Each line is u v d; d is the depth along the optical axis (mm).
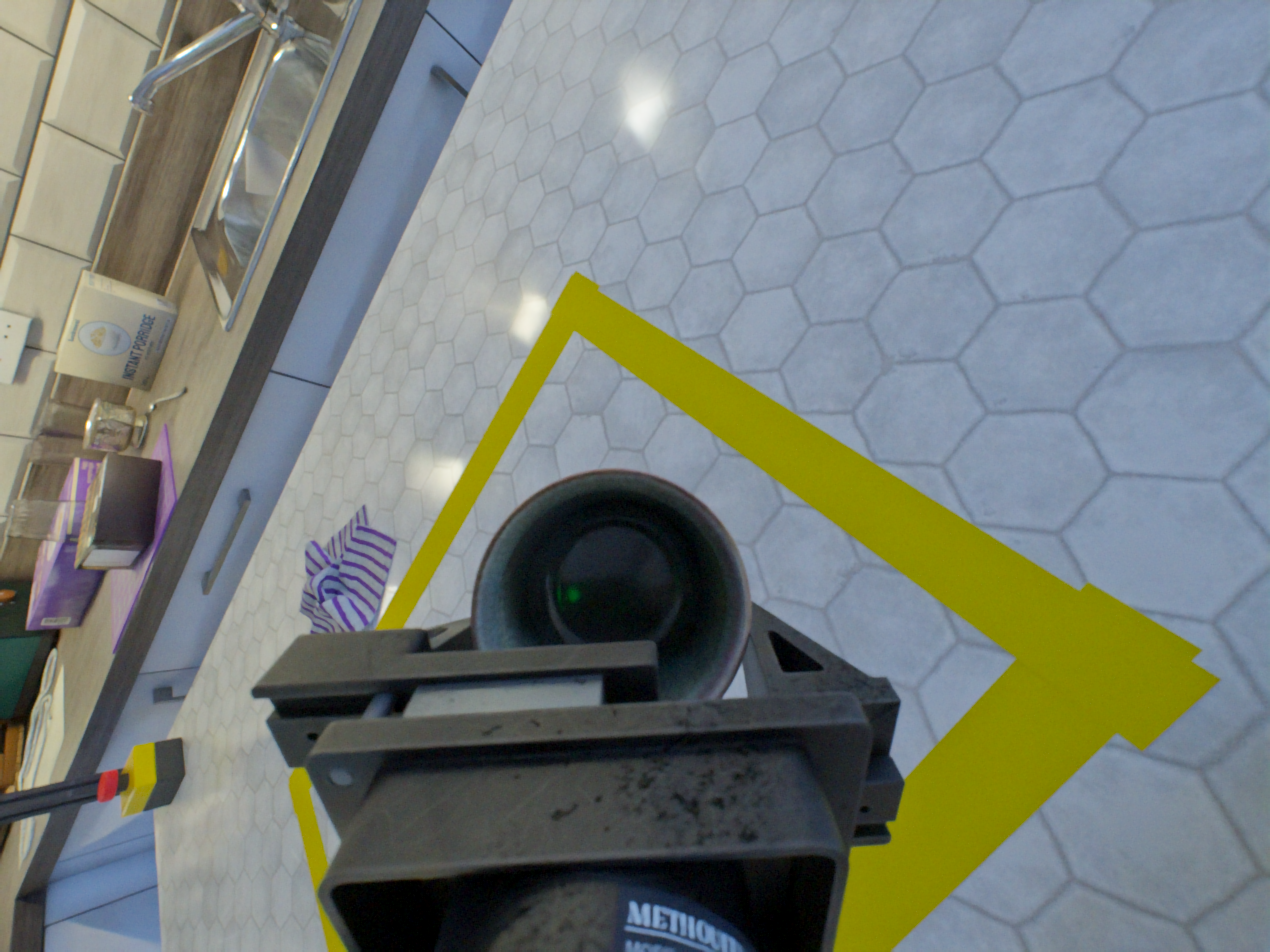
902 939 212
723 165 338
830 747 93
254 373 669
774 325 296
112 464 736
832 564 254
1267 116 189
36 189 848
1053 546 205
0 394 959
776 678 132
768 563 274
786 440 279
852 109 290
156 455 818
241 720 650
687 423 320
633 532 214
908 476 241
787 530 271
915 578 231
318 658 112
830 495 260
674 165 365
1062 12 235
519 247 462
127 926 967
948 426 234
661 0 404
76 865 976
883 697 125
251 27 830
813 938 93
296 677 107
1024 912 192
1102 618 193
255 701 635
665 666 192
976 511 222
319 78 871
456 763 91
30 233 871
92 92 827
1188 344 192
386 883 93
